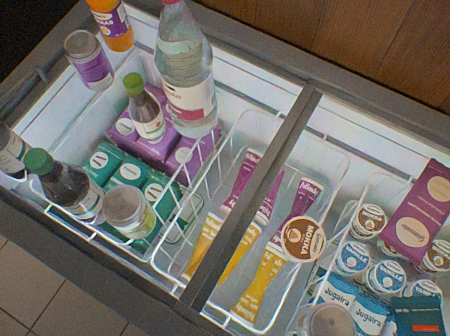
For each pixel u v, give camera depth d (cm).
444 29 62.6
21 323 140.6
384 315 84.3
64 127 90.5
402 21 65.5
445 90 72.8
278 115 89.4
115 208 56.1
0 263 149.1
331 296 82.5
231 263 89.8
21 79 72.0
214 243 63.6
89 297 143.8
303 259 57.5
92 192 57.9
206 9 82.8
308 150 97.5
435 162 67.8
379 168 86.9
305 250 58.0
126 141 99.1
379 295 102.8
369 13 67.6
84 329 139.6
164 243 121.3
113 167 96.2
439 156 73.8
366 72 79.8
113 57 94.2
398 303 58.9
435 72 70.6
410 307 58.4
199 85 57.5
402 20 65.3
